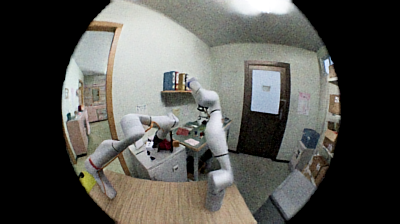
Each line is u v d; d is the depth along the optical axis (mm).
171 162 805
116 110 723
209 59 2122
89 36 537
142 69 906
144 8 620
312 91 1017
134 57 787
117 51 604
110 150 270
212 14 940
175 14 921
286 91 1391
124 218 180
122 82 740
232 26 1177
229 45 1841
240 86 1882
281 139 1501
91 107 2763
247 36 1387
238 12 808
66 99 634
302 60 1032
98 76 2987
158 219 273
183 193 512
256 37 1334
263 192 922
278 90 1520
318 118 936
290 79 1280
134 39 714
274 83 1546
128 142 303
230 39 1632
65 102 586
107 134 2295
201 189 559
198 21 1127
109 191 277
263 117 1748
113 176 466
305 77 1074
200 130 1437
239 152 2078
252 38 1410
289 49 1150
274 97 1588
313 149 791
